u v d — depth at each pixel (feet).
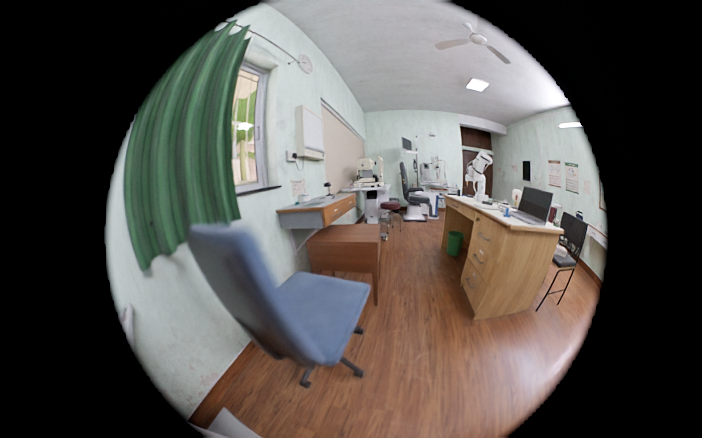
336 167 7.022
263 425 0.699
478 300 2.532
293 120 3.267
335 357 1.216
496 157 11.041
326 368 2.117
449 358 1.939
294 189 3.810
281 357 1.251
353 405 1.403
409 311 3.356
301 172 4.039
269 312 0.683
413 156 12.107
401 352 2.346
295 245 3.866
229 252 0.466
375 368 2.089
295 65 2.465
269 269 0.612
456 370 1.641
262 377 1.693
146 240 0.539
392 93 7.822
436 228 8.844
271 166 3.117
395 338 2.690
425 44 2.356
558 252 1.460
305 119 3.420
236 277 0.486
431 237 7.579
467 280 3.122
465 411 0.771
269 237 3.043
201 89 0.540
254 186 2.983
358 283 2.366
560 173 2.643
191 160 0.916
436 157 10.537
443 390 1.359
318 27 1.621
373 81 6.368
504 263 1.986
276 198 3.187
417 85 6.291
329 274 5.206
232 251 0.536
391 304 3.671
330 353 1.252
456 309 3.073
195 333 1.087
